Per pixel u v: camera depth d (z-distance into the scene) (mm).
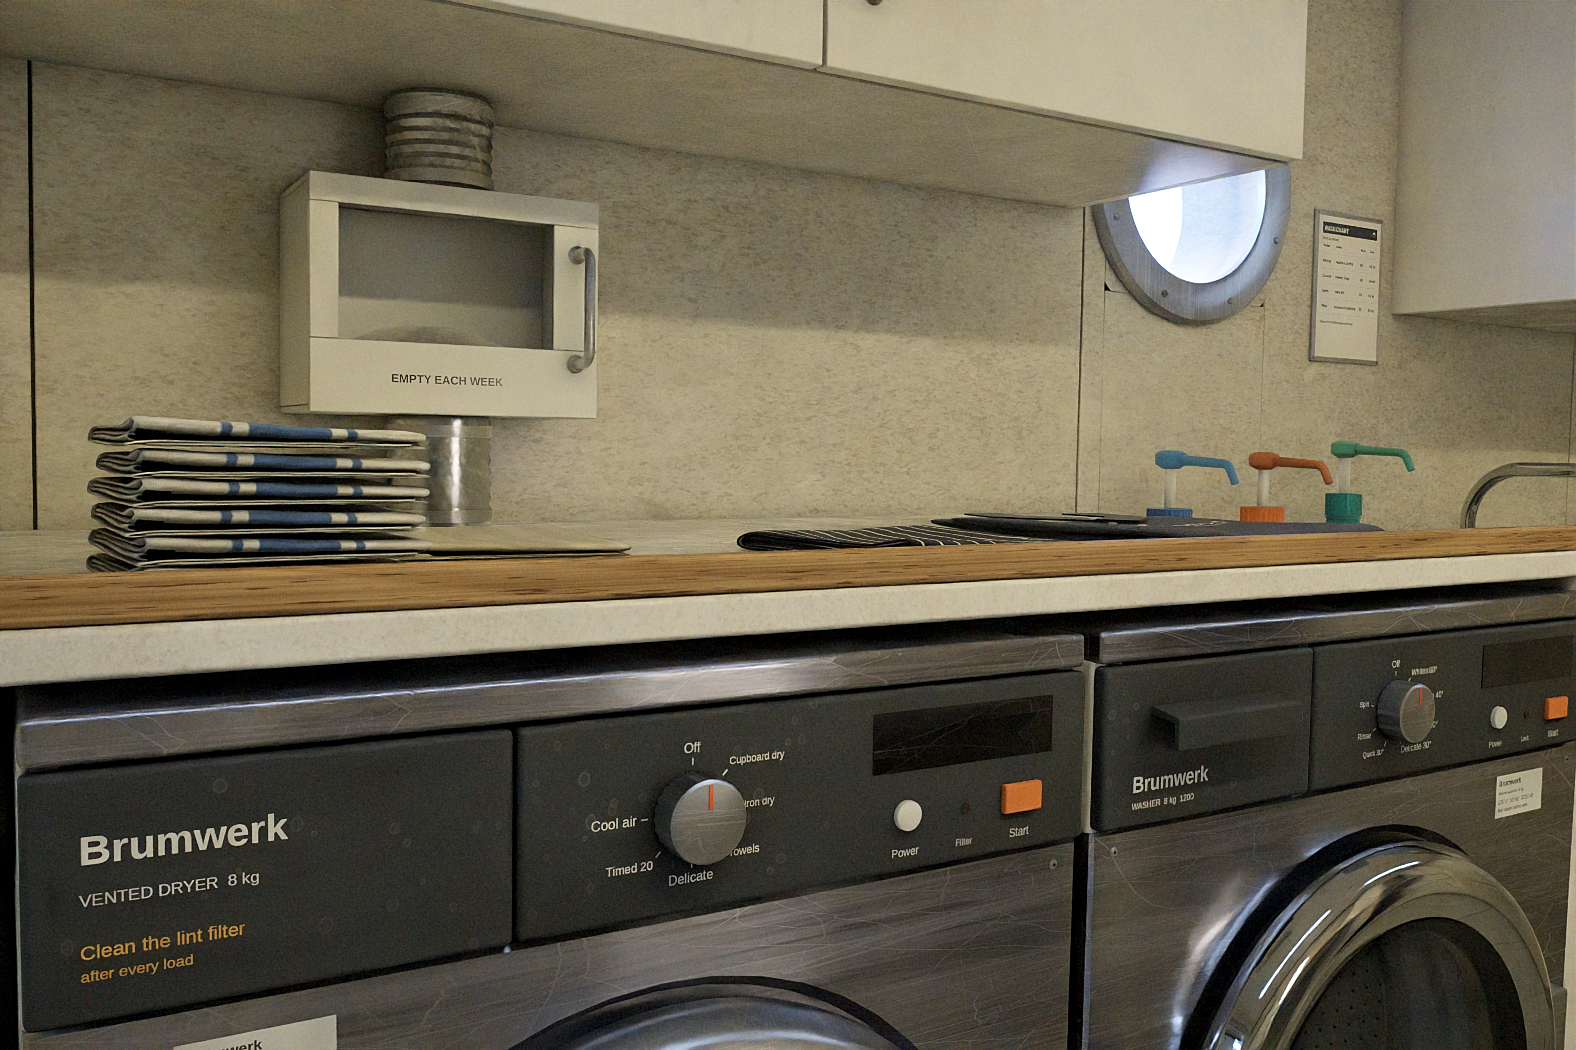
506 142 1303
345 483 804
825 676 737
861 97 1170
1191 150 1353
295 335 1141
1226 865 927
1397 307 2041
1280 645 939
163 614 567
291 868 590
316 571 600
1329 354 1971
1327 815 984
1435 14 1978
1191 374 1826
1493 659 1074
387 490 724
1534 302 1862
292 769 588
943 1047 802
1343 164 1970
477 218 1274
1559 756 1149
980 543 898
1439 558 1050
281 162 1196
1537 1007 1073
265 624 589
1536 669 1109
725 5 1030
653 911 687
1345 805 994
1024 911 830
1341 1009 1301
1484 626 1088
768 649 752
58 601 546
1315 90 1928
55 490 1117
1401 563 1022
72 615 549
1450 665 1045
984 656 796
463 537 1014
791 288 1483
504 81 1135
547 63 1079
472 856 634
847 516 1529
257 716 581
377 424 1254
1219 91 1323
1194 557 900
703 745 697
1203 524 1264
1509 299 1889
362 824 606
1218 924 927
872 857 758
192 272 1163
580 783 661
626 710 675
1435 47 1979
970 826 795
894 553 768
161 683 618
